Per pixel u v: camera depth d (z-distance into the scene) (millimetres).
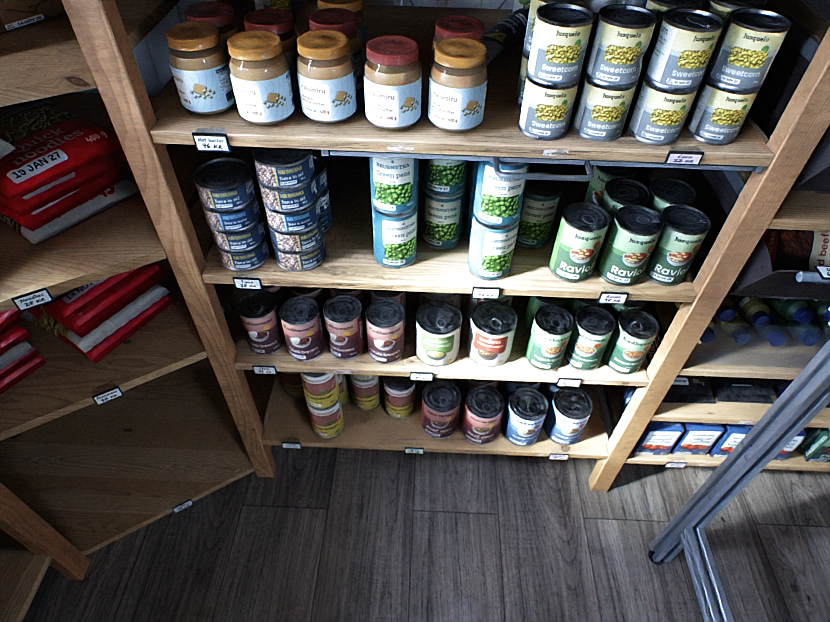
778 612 1220
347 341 1043
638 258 857
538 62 656
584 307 1042
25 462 1370
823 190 760
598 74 665
